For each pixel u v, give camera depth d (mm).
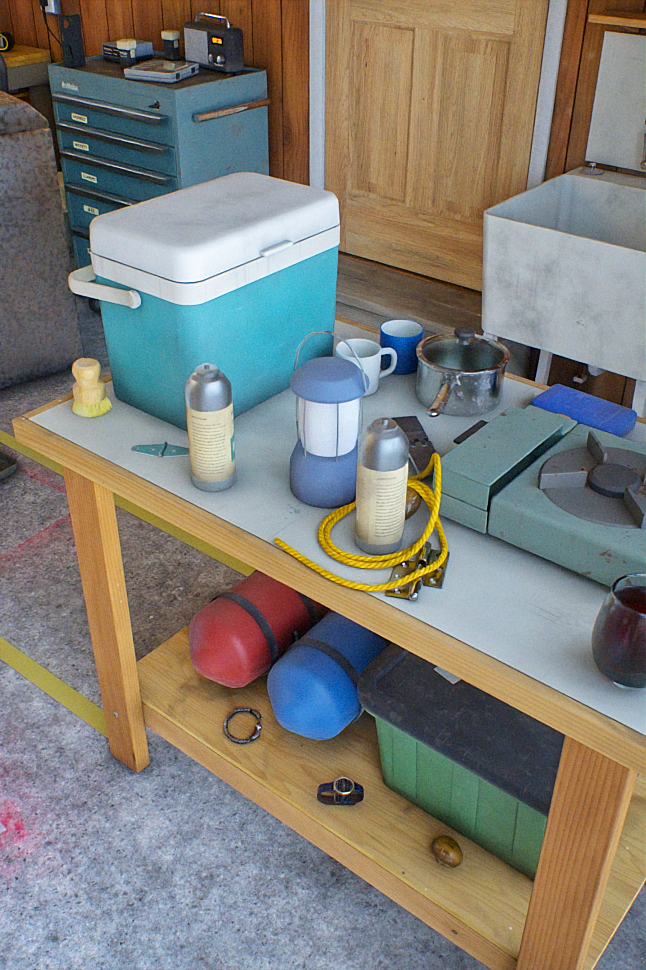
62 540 2777
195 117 3294
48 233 3350
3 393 3509
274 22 3446
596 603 1263
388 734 1708
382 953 1752
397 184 3422
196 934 1780
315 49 3369
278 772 1841
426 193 3355
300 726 1819
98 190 3711
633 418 1614
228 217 1560
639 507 1265
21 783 2061
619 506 1309
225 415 1409
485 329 2736
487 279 2649
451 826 1731
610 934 1573
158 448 1573
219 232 1500
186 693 2010
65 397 1717
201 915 1812
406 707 1632
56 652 2394
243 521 1409
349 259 3660
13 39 4390
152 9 3784
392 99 3283
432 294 3383
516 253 2550
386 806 1778
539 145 3000
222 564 2690
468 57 3044
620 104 2798
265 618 1960
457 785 1645
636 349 2463
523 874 1663
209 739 1908
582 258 2436
